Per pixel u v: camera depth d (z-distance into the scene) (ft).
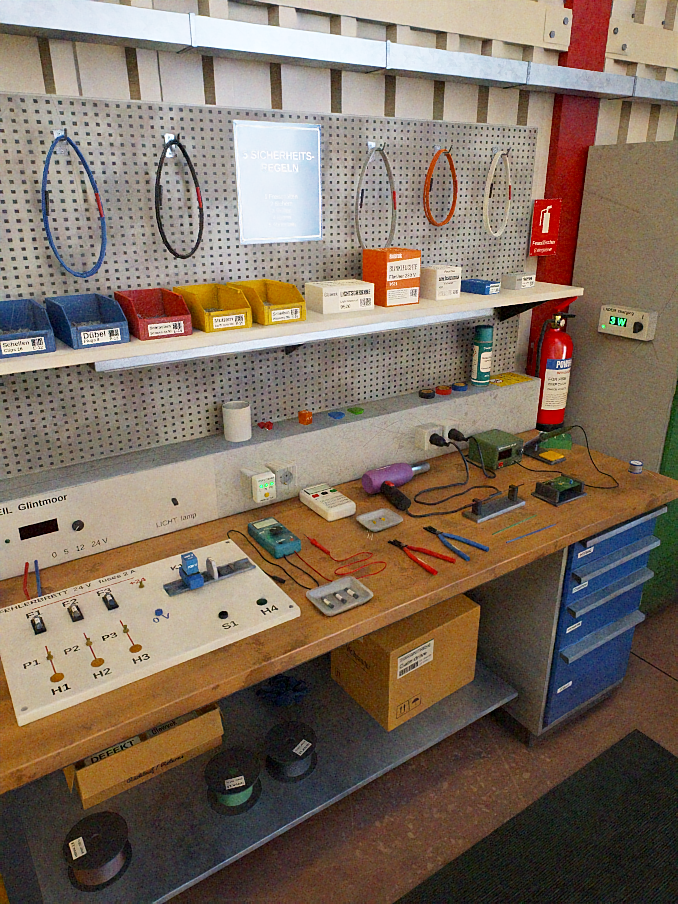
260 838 5.394
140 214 5.144
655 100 7.935
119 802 5.720
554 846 6.057
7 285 4.783
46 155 4.665
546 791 6.631
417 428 6.902
